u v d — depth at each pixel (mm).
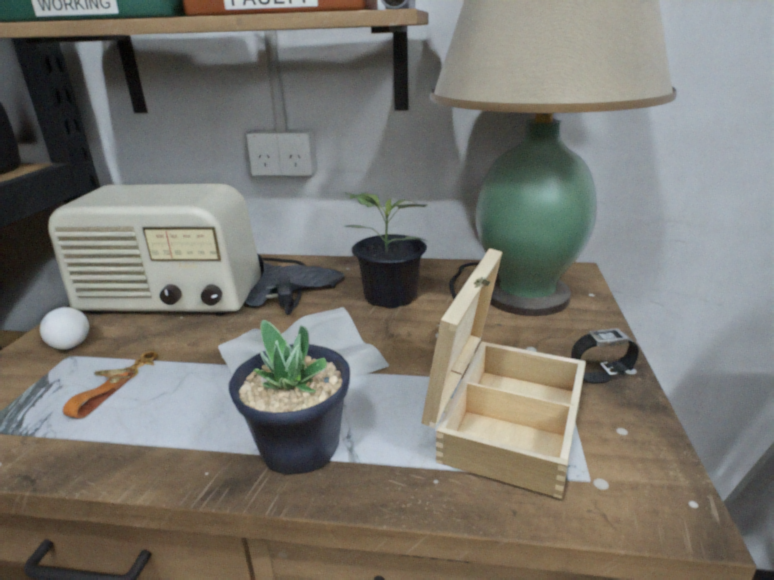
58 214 769
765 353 1031
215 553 570
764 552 1258
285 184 1014
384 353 723
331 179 996
